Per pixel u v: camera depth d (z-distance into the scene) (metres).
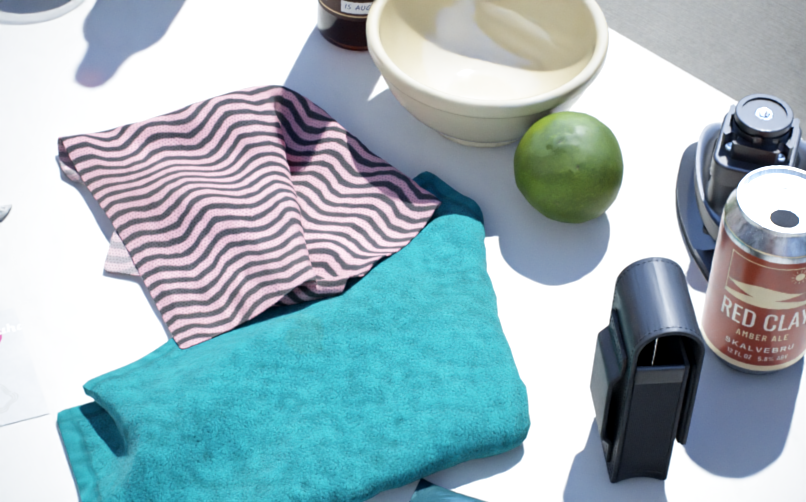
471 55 1.393
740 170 1.243
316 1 1.455
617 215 1.307
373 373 1.172
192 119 1.332
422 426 1.144
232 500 1.113
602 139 1.257
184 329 1.214
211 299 1.227
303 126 1.347
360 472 1.127
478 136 1.304
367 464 1.130
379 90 1.388
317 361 1.175
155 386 1.162
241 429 1.142
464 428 1.143
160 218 1.264
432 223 1.279
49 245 1.270
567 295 1.255
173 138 1.329
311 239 1.267
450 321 1.203
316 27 1.434
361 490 1.123
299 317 1.200
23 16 1.432
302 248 1.239
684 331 1.060
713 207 1.267
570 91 1.285
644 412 1.104
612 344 1.109
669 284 1.084
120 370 1.184
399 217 1.284
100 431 1.160
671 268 1.095
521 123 1.292
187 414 1.140
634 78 1.406
